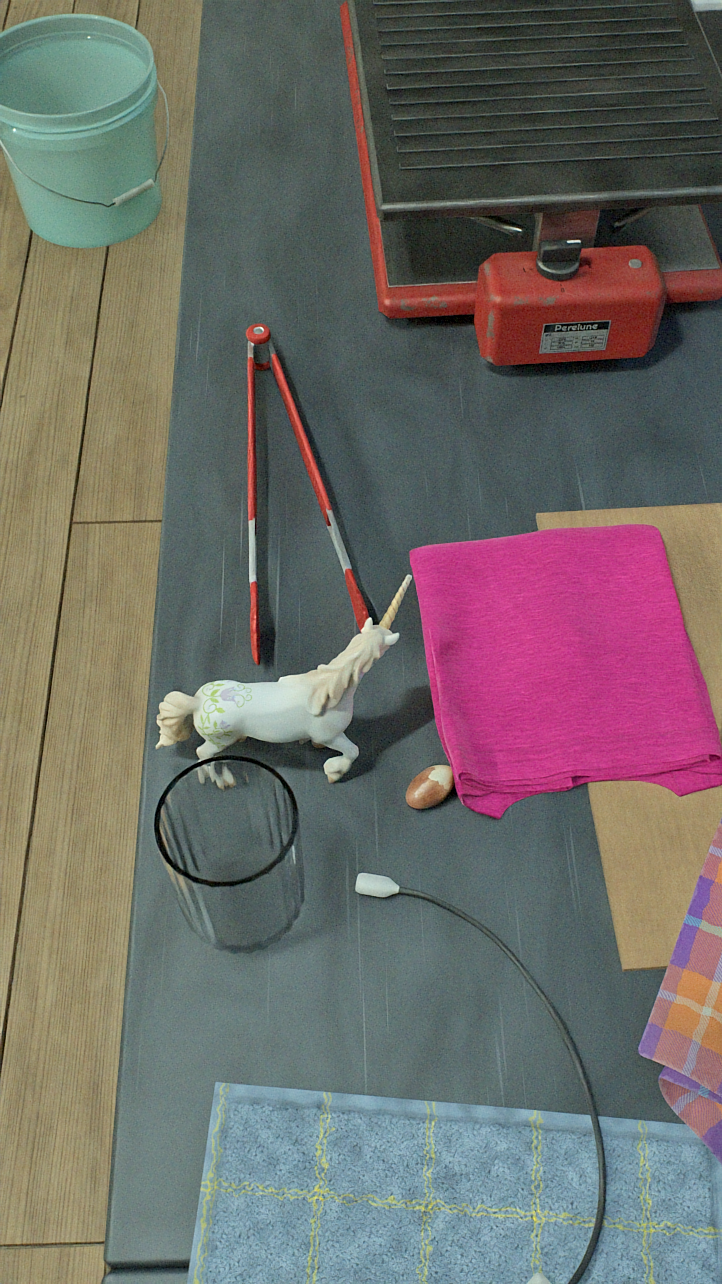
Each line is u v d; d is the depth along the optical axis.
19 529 1.916
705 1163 0.572
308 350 0.877
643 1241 0.554
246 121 1.028
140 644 1.797
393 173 0.808
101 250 2.283
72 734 1.714
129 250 2.283
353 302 0.905
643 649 0.719
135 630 1.811
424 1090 0.594
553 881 0.654
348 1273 0.547
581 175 0.807
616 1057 0.603
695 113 0.845
